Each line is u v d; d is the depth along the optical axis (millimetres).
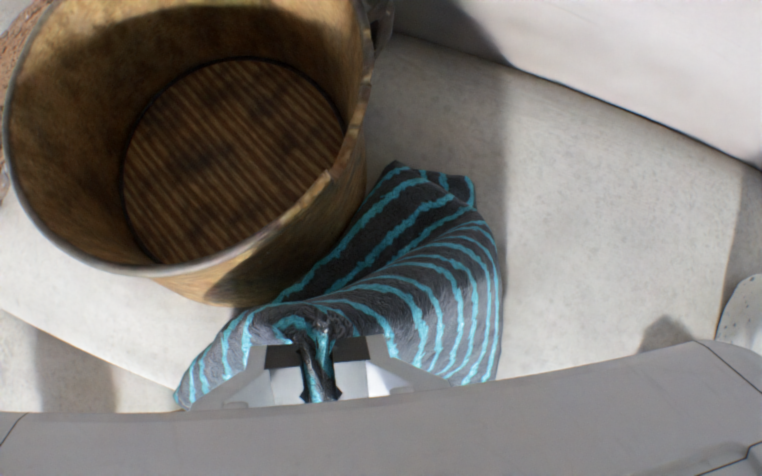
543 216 343
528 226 341
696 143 369
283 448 92
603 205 347
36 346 471
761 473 73
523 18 313
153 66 299
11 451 85
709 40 265
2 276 312
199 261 186
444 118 351
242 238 311
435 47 366
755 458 76
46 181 211
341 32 235
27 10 336
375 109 349
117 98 286
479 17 326
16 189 185
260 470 87
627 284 338
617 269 340
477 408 102
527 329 329
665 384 102
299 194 318
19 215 320
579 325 331
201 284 242
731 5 231
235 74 330
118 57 265
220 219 312
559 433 92
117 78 276
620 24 285
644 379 105
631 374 107
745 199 357
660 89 330
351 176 262
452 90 355
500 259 336
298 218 199
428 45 366
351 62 233
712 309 339
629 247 343
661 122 368
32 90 208
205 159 319
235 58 329
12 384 461
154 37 277
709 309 339
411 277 205
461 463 87
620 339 331
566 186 348
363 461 89
